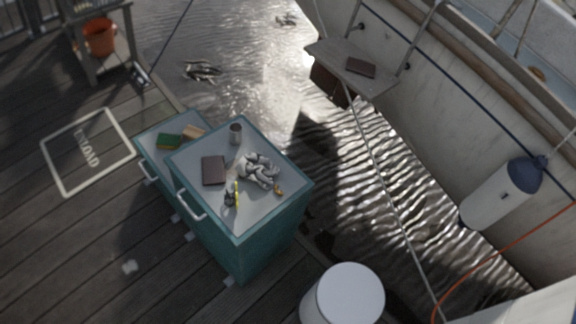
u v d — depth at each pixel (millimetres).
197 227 1234
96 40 1502
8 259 908
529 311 738
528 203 1129
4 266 882
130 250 1226
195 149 1023
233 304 1289
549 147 960
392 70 1326
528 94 938
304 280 1481
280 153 1151
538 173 936
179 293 1219
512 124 1024
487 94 1042
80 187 1263
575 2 2270
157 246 1293
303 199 1149
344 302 1069
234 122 1056
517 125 1012
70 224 1150
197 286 1271
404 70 1269
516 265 1555
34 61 1492
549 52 1104
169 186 1201
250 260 1144
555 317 624
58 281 992
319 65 3266
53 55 1584
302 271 1504
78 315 963
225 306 1270
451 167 1410
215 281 1317
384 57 1317
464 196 1489
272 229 1092
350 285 1115
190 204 1075
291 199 1060
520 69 927
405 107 1417
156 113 1688
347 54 1193
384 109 1652
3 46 1422
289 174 1109
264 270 1437
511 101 967
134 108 1645
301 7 1788
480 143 1166
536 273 1386
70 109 1454
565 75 1109
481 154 1192
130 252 1221
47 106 1391
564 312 610
